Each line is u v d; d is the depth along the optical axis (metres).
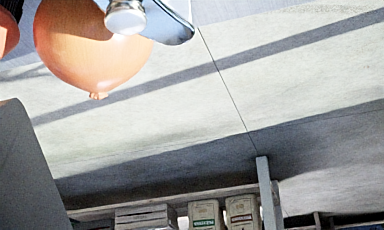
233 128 2.791
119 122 2.622
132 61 0.317
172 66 2.144
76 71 0.309
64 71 0.312
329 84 2.388
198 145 2.987
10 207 0.072
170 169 3.345
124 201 3.964
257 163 3.215
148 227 3.606
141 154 3.060
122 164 3.198
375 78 2.363
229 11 0.386
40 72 2.119
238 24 1.898
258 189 3.220
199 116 2.619
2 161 0.074
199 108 2.533
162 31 0.259
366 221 5.191
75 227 3.685
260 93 2.426
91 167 3.211
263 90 2.400
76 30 0.296
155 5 0.239
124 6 0.224
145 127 2.701
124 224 3.349
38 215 0.084
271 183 3.346
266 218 3.055
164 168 3.319
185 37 0.265
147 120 2.622
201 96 2.415
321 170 3.575
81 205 3.988
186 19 0.256
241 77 2.271
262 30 1.944
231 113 2.611
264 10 0.388
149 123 2.658
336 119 2.771
